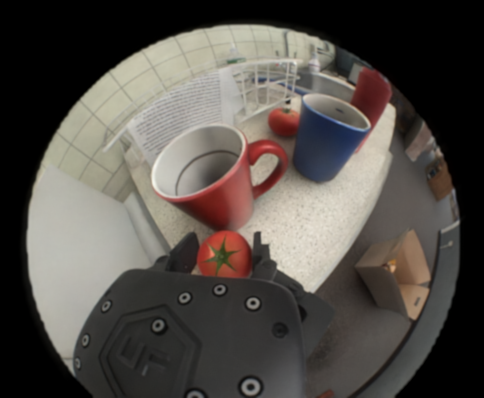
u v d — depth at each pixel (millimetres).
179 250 97
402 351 421
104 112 115
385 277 578
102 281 99
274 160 175
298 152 136
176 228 177
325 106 92
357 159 155
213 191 71
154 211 191
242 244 118
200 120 129
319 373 739
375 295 761
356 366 665
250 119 204
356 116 76
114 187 326
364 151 156
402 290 602
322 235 145
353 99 76
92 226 125
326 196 153
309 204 154
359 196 145
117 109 144
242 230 161
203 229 170
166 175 97
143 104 194
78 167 160
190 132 87
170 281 51
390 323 686
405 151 910
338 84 249
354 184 149
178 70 154
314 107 98
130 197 283
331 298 884
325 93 354
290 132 159
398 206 882
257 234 110
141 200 304
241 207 112
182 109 102
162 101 77
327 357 770
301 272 141
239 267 111
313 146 108
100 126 140
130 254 177
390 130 154
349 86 221
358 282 863
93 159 195
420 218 770
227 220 118
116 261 140
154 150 120
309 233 148
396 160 960
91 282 83
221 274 109
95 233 126
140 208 268
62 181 70
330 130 79
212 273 111
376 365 582
